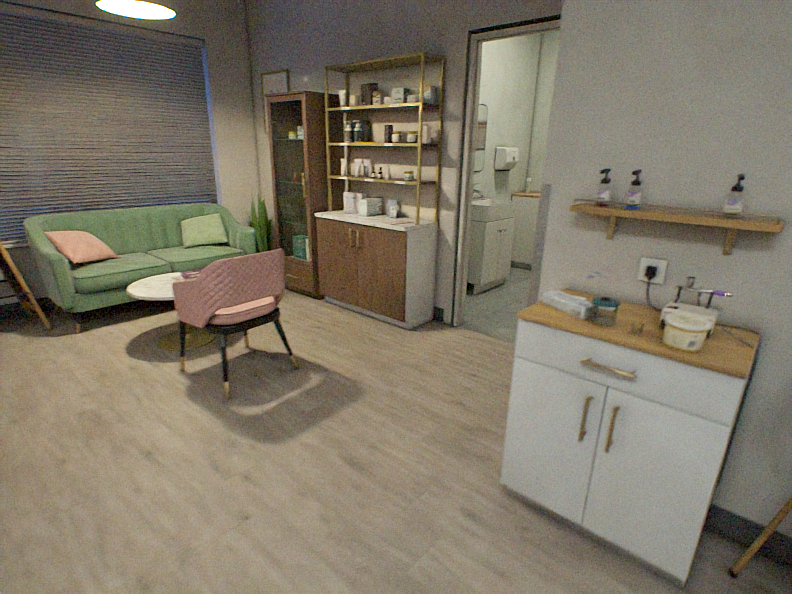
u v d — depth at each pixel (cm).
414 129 339.9
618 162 159.7
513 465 172.1
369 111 359.3
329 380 270.9
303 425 226.7
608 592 143.6
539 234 185.0
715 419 122.9
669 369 127.7
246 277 241.3
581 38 158.4
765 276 139.8
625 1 147.4
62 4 338.6
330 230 373.3
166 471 193.0
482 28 289.4
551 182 177.0
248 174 480.8
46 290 339.8
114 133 386.1
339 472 194.4
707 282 150.3
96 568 148.4
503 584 145.6
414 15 318.2
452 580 146.6
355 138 359.5
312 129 365.4
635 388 135.2
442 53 310.6
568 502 159.7
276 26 416.3
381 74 348.6
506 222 439.9
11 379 265.2
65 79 352.7
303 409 240.5
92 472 191.6
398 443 214.2
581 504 156.5
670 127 147.2
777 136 130.6
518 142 505.0
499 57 440.5
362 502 178.1
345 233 361.9
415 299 346.1
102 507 173.3
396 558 154.1
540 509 176.3
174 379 268.7
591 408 145.9
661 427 132.8
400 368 287.4
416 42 322.1
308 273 404.0
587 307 148.2
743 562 146.0
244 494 181.1
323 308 391.8
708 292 141.5
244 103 460.0
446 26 304.0
